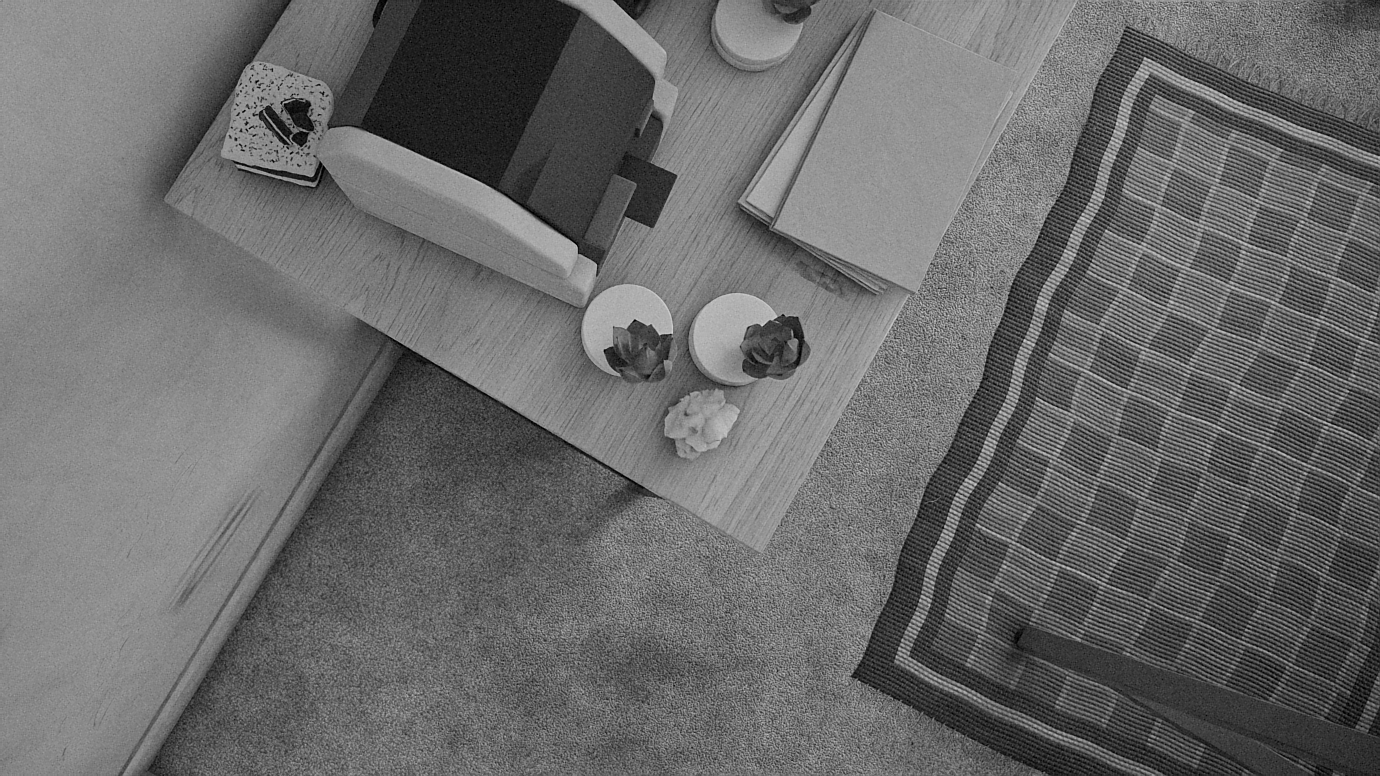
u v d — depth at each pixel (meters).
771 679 1.459
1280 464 1.476
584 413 0.619
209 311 0.825
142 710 1.302
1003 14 0.640
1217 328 1.497
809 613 1.468
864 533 1.478
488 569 1.481
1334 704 1.441
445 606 1.476
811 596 1.470
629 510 1.486
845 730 1.451
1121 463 1.479
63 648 0.932
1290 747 0.895
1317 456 1.476
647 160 0.583
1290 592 1.458
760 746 1.450
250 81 0.599
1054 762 1.440
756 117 0.635
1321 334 1.494
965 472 1.482
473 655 1.469
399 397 1.508
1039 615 1.460
